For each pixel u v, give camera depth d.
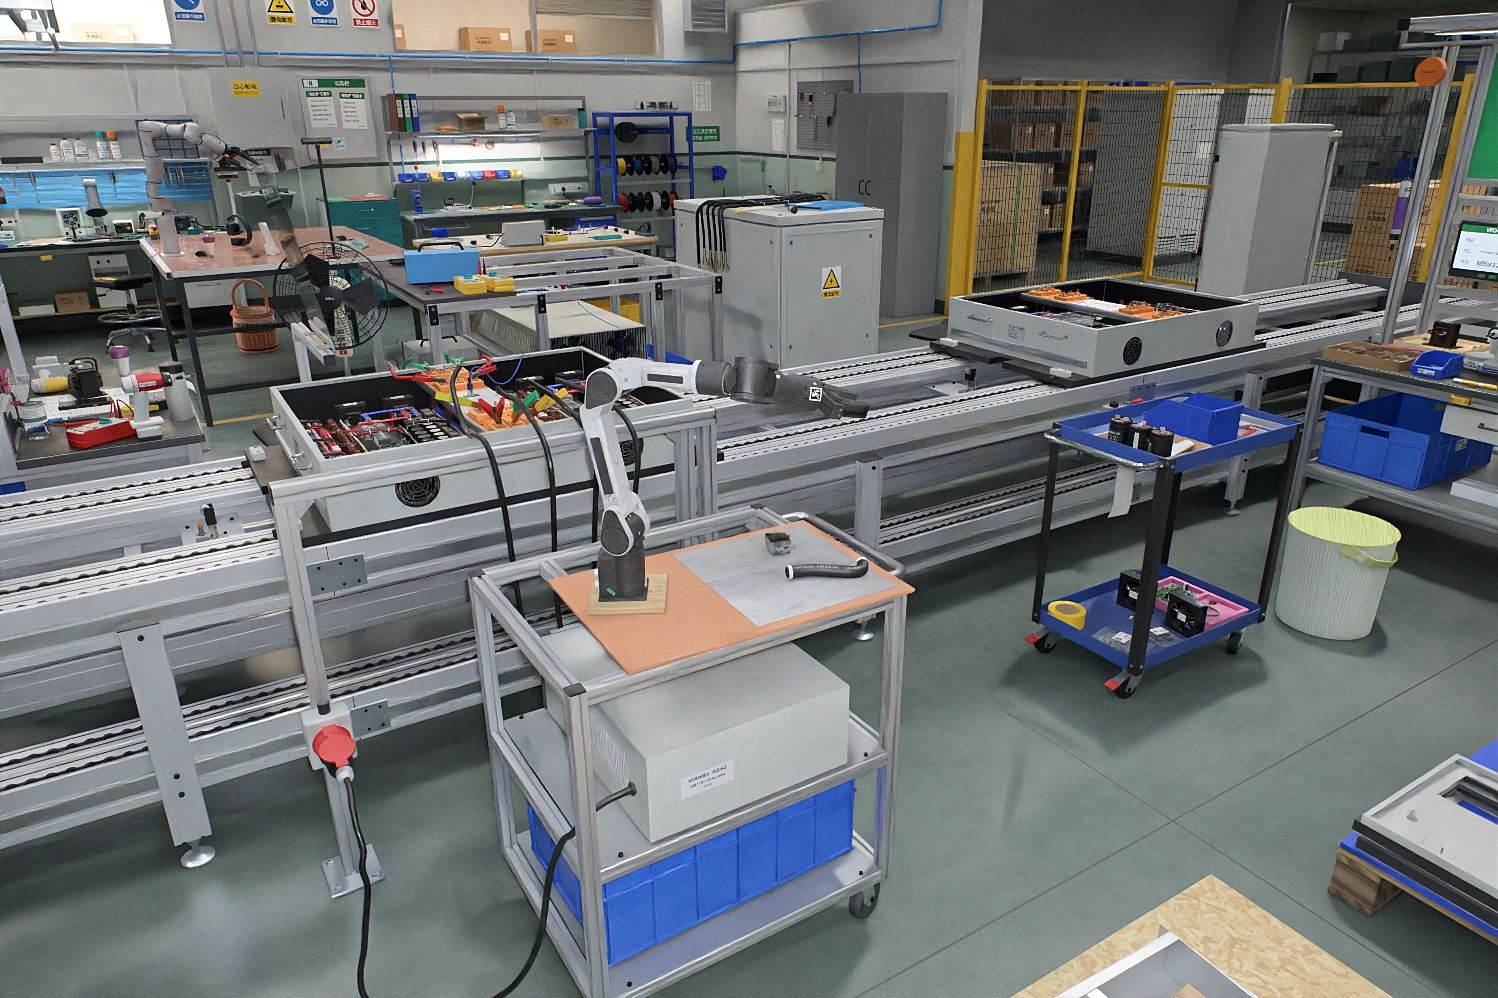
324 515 2.435
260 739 2.480
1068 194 9.002
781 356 4.708
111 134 7.871
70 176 7.992
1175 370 3.996
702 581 1.969
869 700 3.100
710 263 5.058
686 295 5.341
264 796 2.680
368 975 2.128
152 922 2.268
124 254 8.066
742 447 3.146
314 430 2.795
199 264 5.684
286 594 2.397
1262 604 3.296
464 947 2.197
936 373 4.106
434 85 9.208
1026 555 4.089
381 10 8.794
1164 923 1.861
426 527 2.533
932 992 2.081
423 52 9.111
